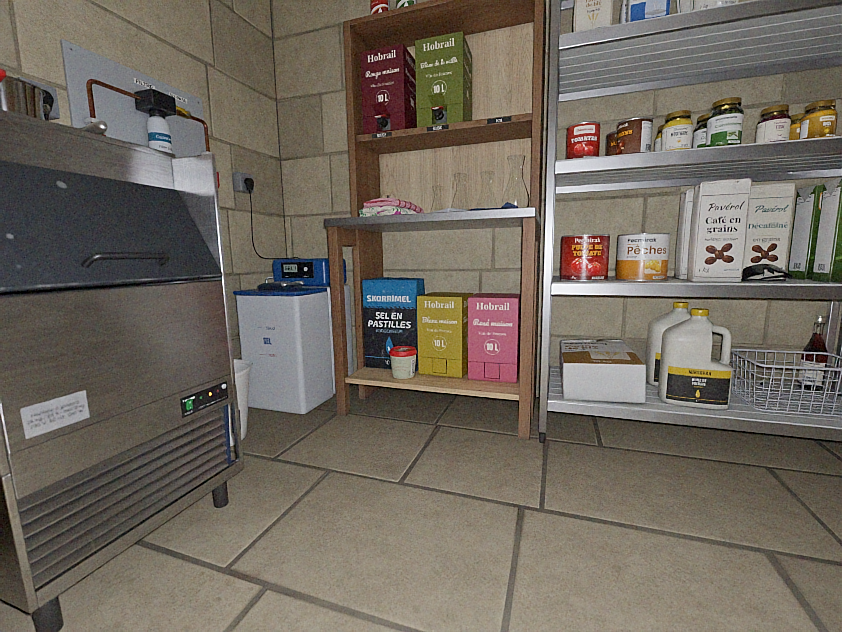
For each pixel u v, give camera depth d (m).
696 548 0.849
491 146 1.665
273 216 2.001
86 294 0.673
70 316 0.652
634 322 1.597
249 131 1.823
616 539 0.882
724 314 1.489
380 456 1.271
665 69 1.339
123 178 0.845
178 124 1.466
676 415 1.191
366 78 1.591
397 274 1.911
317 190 1.988
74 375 0.660
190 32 1.512
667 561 0.815
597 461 1.218
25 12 1.041
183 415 0.861
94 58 1.191
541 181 1.564
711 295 1.115
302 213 2.036
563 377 1.308
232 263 1.761
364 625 0.683
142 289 0.766
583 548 0.856
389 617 0.699
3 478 0.576
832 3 0.942
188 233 0.914
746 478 1.107
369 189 1.756
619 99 1.498
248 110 1.812
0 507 0.589
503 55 1.596
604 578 0.775
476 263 1.775
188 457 0.880
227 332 0.972
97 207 0.752
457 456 1.264
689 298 1.520
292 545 0.879
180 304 0.845
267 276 1.973
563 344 1.571
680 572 0.786
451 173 1.738
